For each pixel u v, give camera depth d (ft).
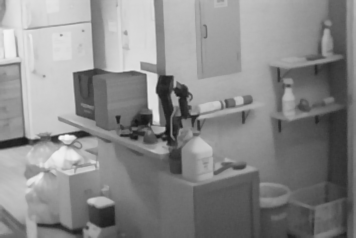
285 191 19.371
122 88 18.555
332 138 21.080
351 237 19.420
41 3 28.638
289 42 20.154
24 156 28.141
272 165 20.248
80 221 20.981
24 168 26.783
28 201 21.879
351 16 18.725
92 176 21.037
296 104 20.454
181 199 15.956
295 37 20.237
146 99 18.857
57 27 29.027
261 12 19.633
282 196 18.817
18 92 29.004
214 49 18.998
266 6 19.693
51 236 20.908
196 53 18.801
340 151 20.883
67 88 29.431
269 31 19.807
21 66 29.000
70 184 20.743
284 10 19.984
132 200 19.550
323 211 19.446
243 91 19.576
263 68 19.817
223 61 19.157
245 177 16.140
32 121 28.867
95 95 18.872
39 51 28.763
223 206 15.965
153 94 27.920
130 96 18.666
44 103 29.035
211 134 19.222
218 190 15.866
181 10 18.494
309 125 20.741
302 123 20.615
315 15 20.504
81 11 29.433
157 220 18.722
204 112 18.676
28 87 28.717
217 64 19.079
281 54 20.061
